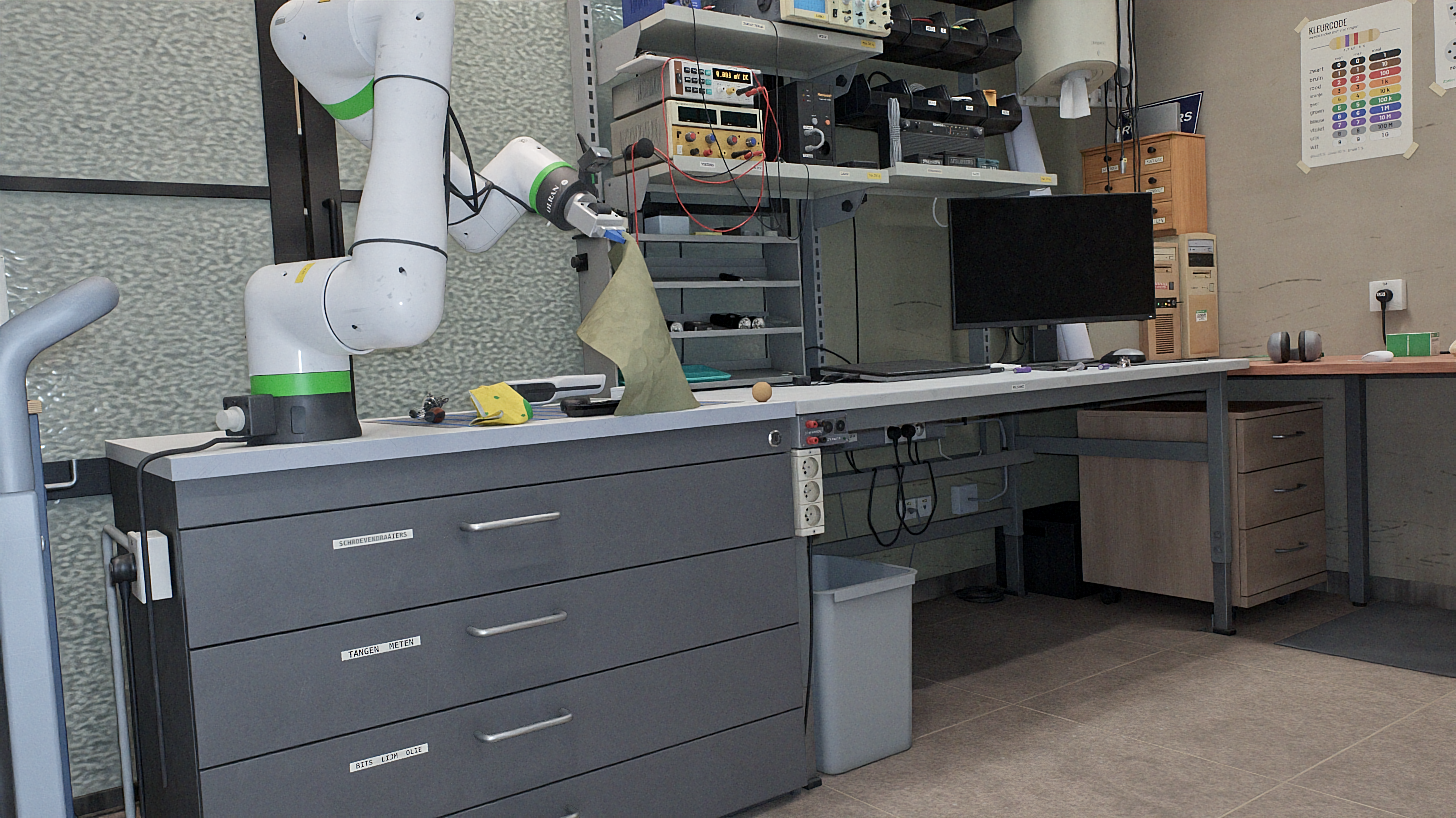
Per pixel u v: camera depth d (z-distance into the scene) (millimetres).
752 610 1899
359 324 1455
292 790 1451
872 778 2058
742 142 2502
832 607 2050
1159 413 3029
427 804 1560
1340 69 3133
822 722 2076
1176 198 3365
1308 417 3040
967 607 3317
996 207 3038
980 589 3491
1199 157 3436
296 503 1448
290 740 1448
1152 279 3129
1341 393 3201
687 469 1814
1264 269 3355
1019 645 2883
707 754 1847
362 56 1546
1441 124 2939
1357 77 3098
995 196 3324
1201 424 2931
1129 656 2734
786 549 1941
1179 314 3382
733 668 1876
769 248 2876
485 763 1611
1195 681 2516
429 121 1497
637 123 2499
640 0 2444
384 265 1438
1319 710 2287
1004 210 3043
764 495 1910
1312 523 3063
